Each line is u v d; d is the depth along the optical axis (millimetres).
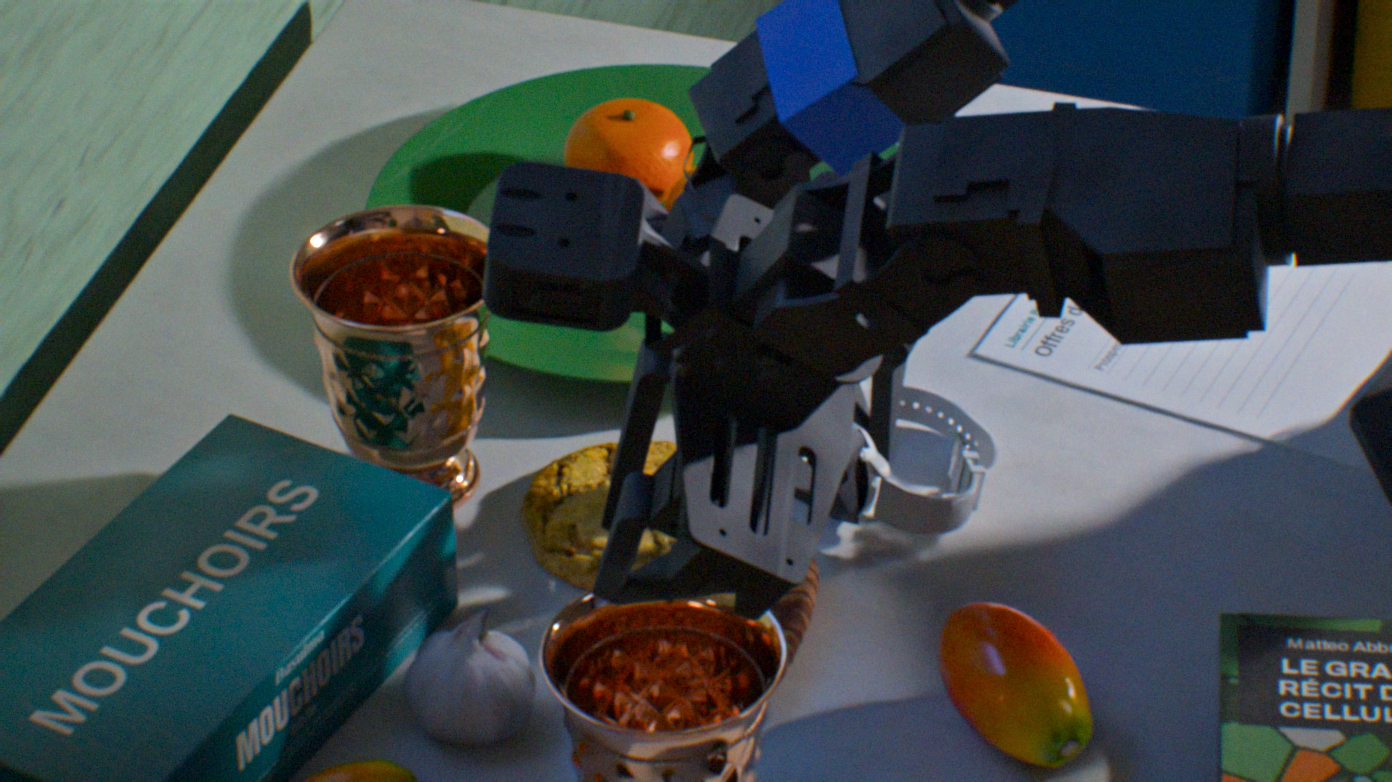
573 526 1672
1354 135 1196
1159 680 1601
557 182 1259
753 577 1250
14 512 1699
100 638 1538
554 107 1929
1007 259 1210
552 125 1922
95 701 1508
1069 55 3220
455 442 1673
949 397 1759
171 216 1940
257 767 1531
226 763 1508
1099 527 1682
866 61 1493
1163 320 1187
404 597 1599
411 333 1620
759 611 1262
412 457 1668
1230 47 3168
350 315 1694
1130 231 1177
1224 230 1169
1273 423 1737
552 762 1565
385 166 1876
